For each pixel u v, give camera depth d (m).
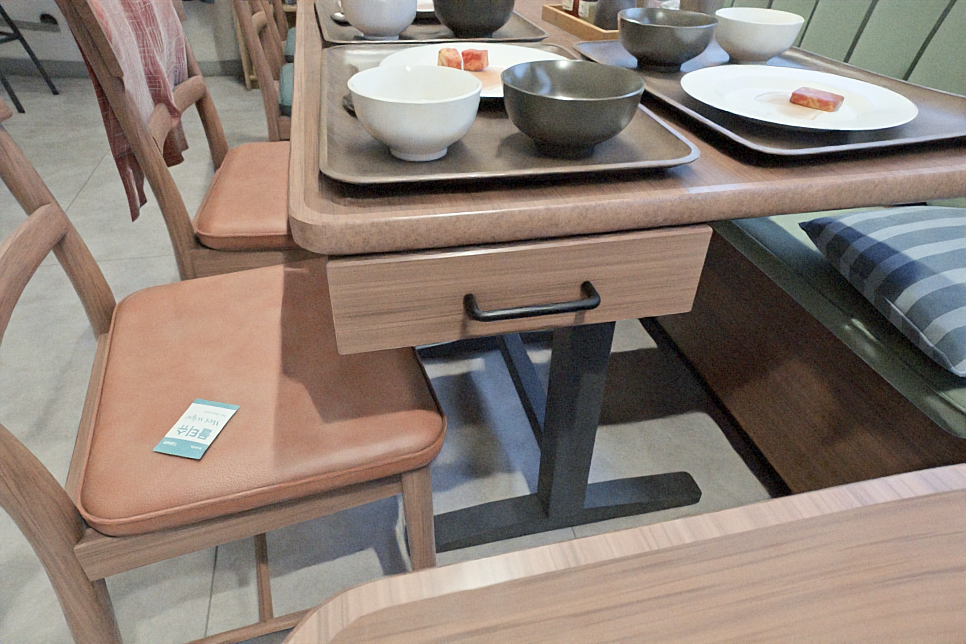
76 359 1.419
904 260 0.810
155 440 0.622
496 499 1.138
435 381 1.395
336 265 0.444
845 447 0.944
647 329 1.587
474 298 0.481
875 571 0.223
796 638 0.202
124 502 0.568
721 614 0.208
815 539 0.233
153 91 1.028
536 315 0.473
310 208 0.443
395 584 0.212
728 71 0.714
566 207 0.464
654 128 0.570
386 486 0.684
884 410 0.866
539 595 0.211
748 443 1.264
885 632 0.206
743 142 0.531
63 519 0.558
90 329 1.510
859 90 0.667
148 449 0.613
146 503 0.570
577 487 1.017
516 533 1.052
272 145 1.291
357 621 0.201
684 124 0.623
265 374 0.709
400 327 0.487
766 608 0.210
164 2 1.087
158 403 0.666
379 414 0.661
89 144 2.472
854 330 0.871
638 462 1.223
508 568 0.218
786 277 0.993
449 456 1.217
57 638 0.923
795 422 1.048
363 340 0.485
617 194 0.482
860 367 0.898
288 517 0.654
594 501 1.082
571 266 0.494
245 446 0.621
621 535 0.231
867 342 0.851
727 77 0.698
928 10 1.108
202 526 0.618
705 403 1.368
